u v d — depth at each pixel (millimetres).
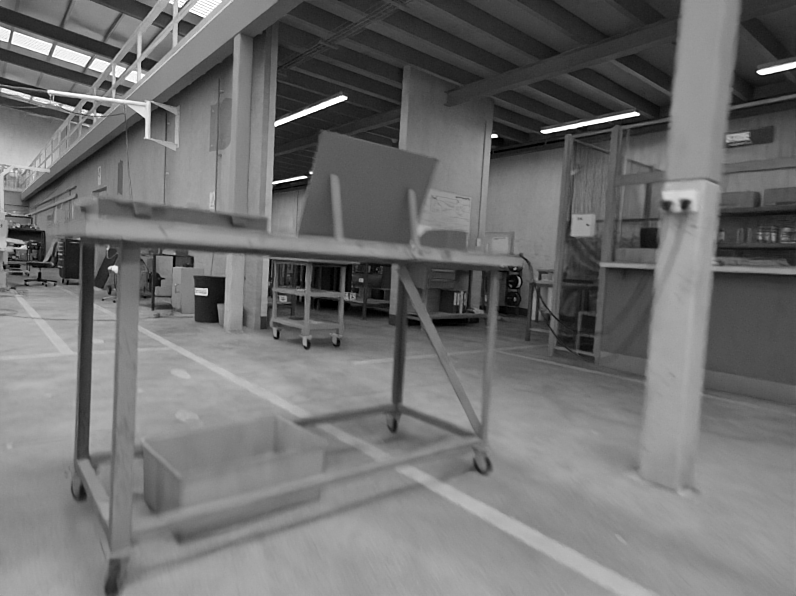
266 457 1580
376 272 12800
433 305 7331
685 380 1943
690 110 1939
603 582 1379
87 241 1506
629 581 1392
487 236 10425
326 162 1465
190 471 1775
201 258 7127
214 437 1826
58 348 4086
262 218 1580
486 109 7705
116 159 11378
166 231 1166
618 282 4596
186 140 7662
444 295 7198
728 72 1939
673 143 1983
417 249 1656
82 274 1584
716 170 1950
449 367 1906
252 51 5359
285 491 1484
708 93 1894
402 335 2470
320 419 2188
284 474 1641
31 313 6061
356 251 1504
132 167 10243
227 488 1513
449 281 6773
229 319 5427
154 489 1583
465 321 7791
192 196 7439
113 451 1203
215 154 6740
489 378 2033
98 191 13449
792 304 3638
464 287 7716
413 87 6772
